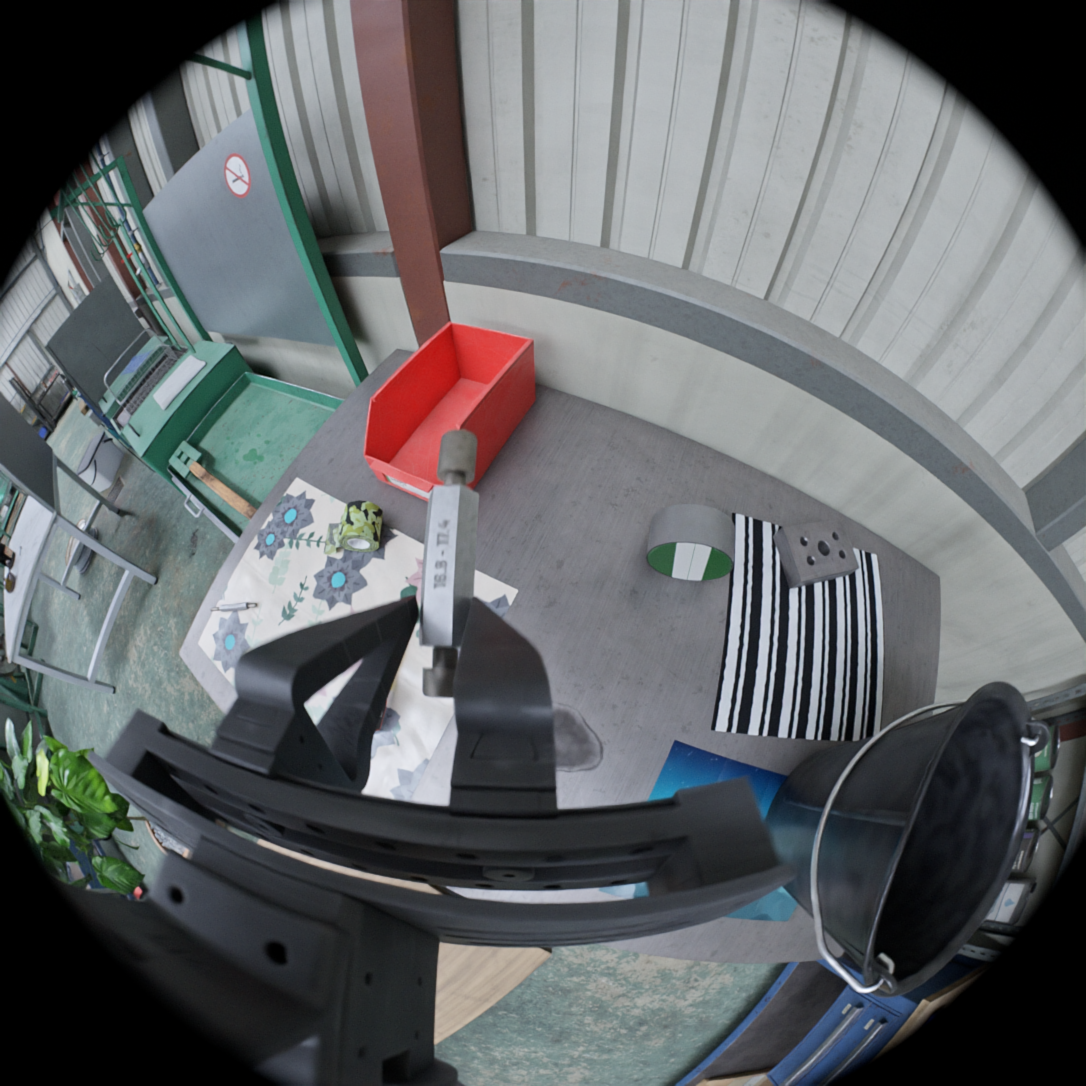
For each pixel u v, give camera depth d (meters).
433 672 0.129
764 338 0.377
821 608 0.456
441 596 0.136
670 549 0.411
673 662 0.432
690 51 0.130
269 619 0.440
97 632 1.129
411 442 0.561
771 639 0.440
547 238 0.457
